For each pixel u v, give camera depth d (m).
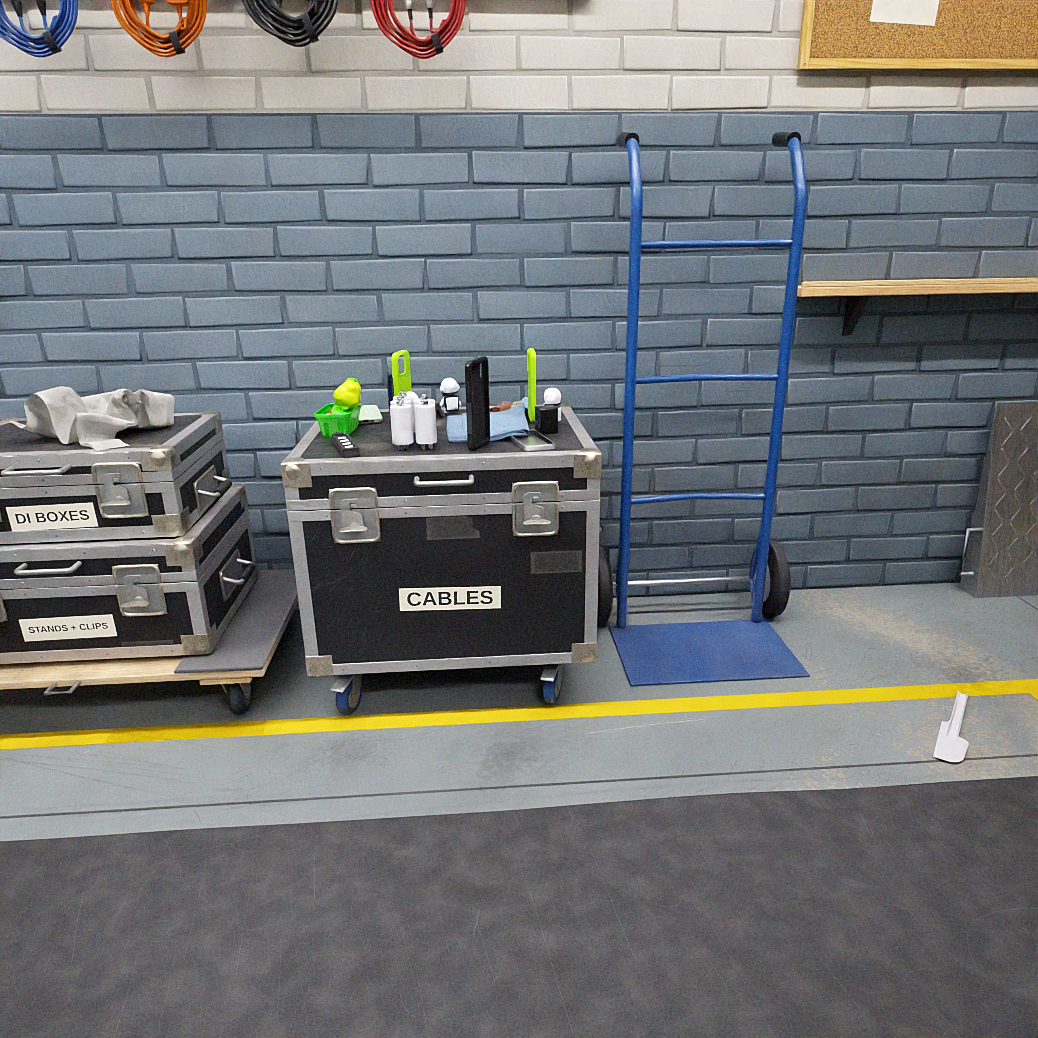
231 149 1.659
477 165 1.703
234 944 1.067
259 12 1.488
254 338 1.795
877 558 2.119
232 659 1.516
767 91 1.695
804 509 2.052
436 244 1.753
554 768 1.423
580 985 1.001
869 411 1.969
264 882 1.170
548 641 1.530
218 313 1.771
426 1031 0.945
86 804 1.348
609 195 1.746
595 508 1.437
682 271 1.816
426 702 1.634
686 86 1.679
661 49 1.651
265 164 1.674
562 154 1.708
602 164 1.721
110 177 1.659
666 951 1.047
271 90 1.625
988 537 2.030
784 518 2.058
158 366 1.803
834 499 2.048
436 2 1.591
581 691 1.666
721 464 1.993
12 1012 0.976
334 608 1.470
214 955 1.051
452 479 1.398
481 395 1.452
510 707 1.611
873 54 1.674
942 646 1.828
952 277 1.867
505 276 1.790
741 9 1.636
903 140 1.752
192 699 1.657
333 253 1.745
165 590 1.473
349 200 1.708
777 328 1.879
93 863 1.211
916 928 1.076
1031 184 1.806
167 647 1.515
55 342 1.766
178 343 1.788
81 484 1.413
